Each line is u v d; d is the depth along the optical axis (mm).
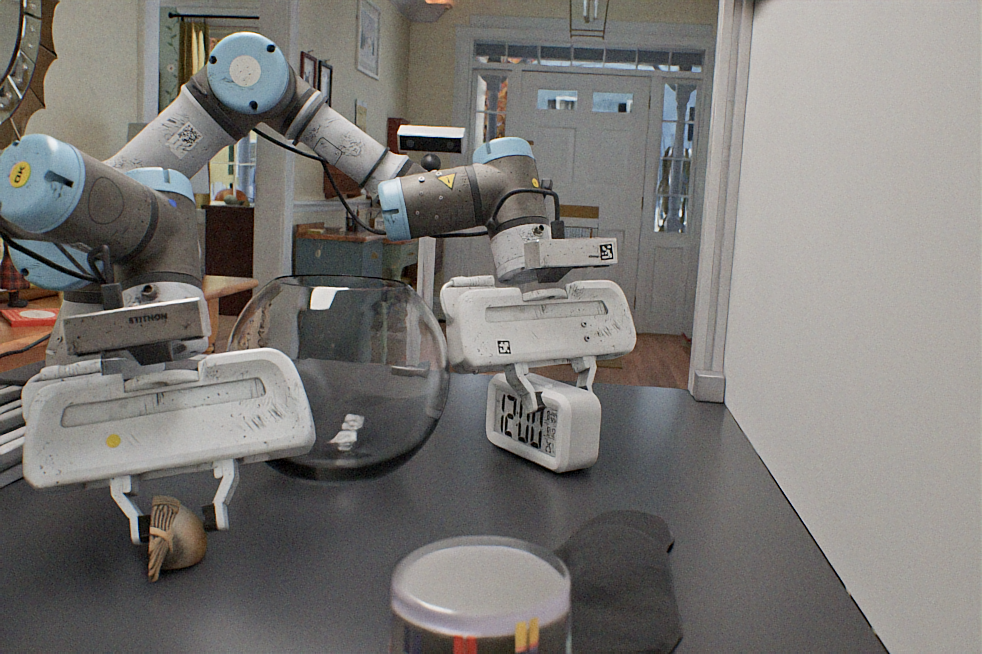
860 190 682
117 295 614
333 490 800
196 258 708
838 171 746
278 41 4503
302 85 1001
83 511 714
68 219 609
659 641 539
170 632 532
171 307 610
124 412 659
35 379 674
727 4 1205
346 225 5578
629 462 936
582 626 549
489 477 862
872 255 644
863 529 621
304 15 4756
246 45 873
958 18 511
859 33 708
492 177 928
